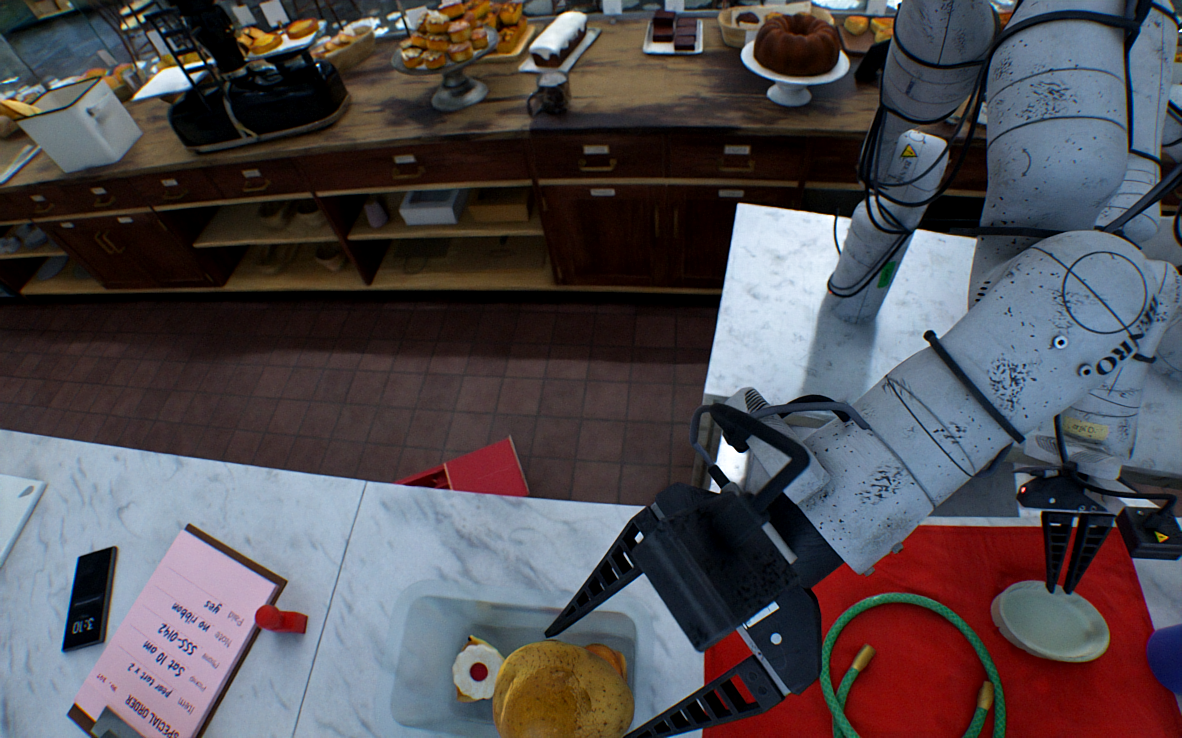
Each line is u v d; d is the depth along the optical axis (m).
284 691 0.610
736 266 0.963
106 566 0.712
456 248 2.205
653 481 1.696
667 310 2.070
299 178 1.690
